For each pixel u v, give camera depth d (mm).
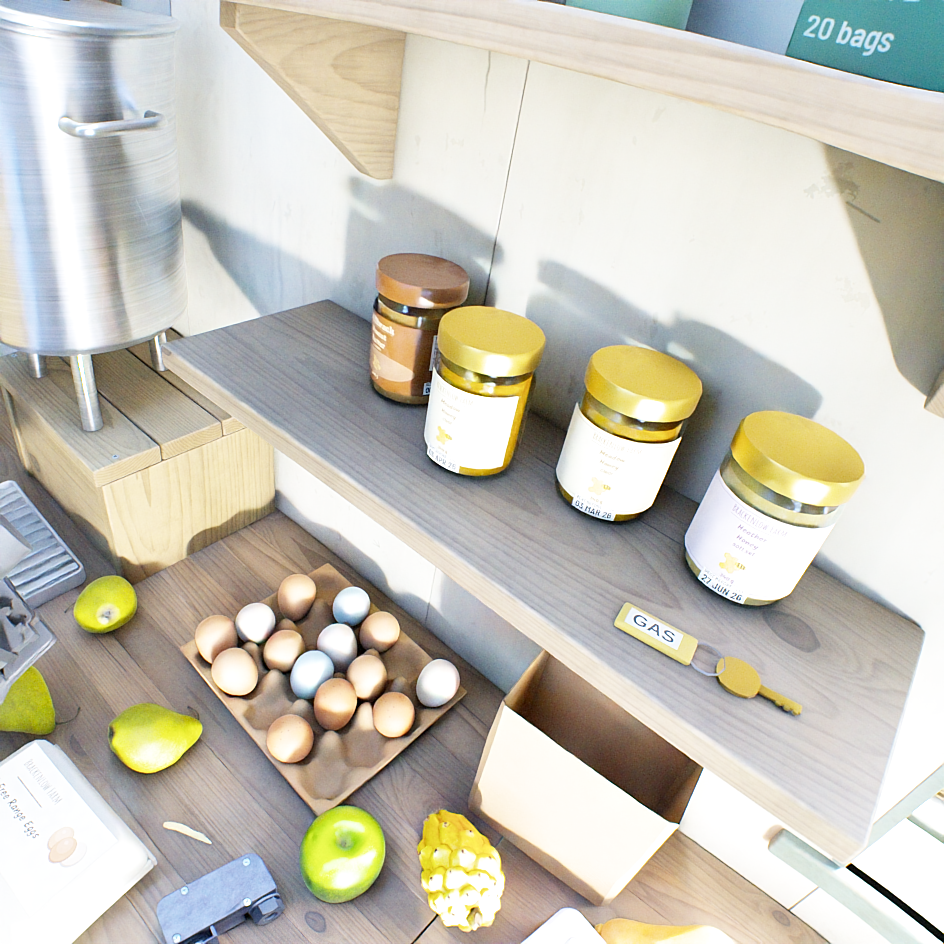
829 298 387
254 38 406
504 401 429
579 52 240
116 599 697
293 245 690
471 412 433
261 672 712
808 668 379
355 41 466
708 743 332
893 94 184
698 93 220
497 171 499
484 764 589
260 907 515
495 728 555
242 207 722
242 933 519
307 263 687
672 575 424
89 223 581
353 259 639
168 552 809
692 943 510
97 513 759
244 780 627
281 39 421
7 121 505
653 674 359
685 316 449
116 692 676
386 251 606
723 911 590
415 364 508
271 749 615
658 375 417
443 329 424
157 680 696
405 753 676
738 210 401
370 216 602
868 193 351
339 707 650
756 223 397
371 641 731
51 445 783
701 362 454
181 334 926
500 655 734
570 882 587
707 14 366
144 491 734
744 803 584
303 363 567
